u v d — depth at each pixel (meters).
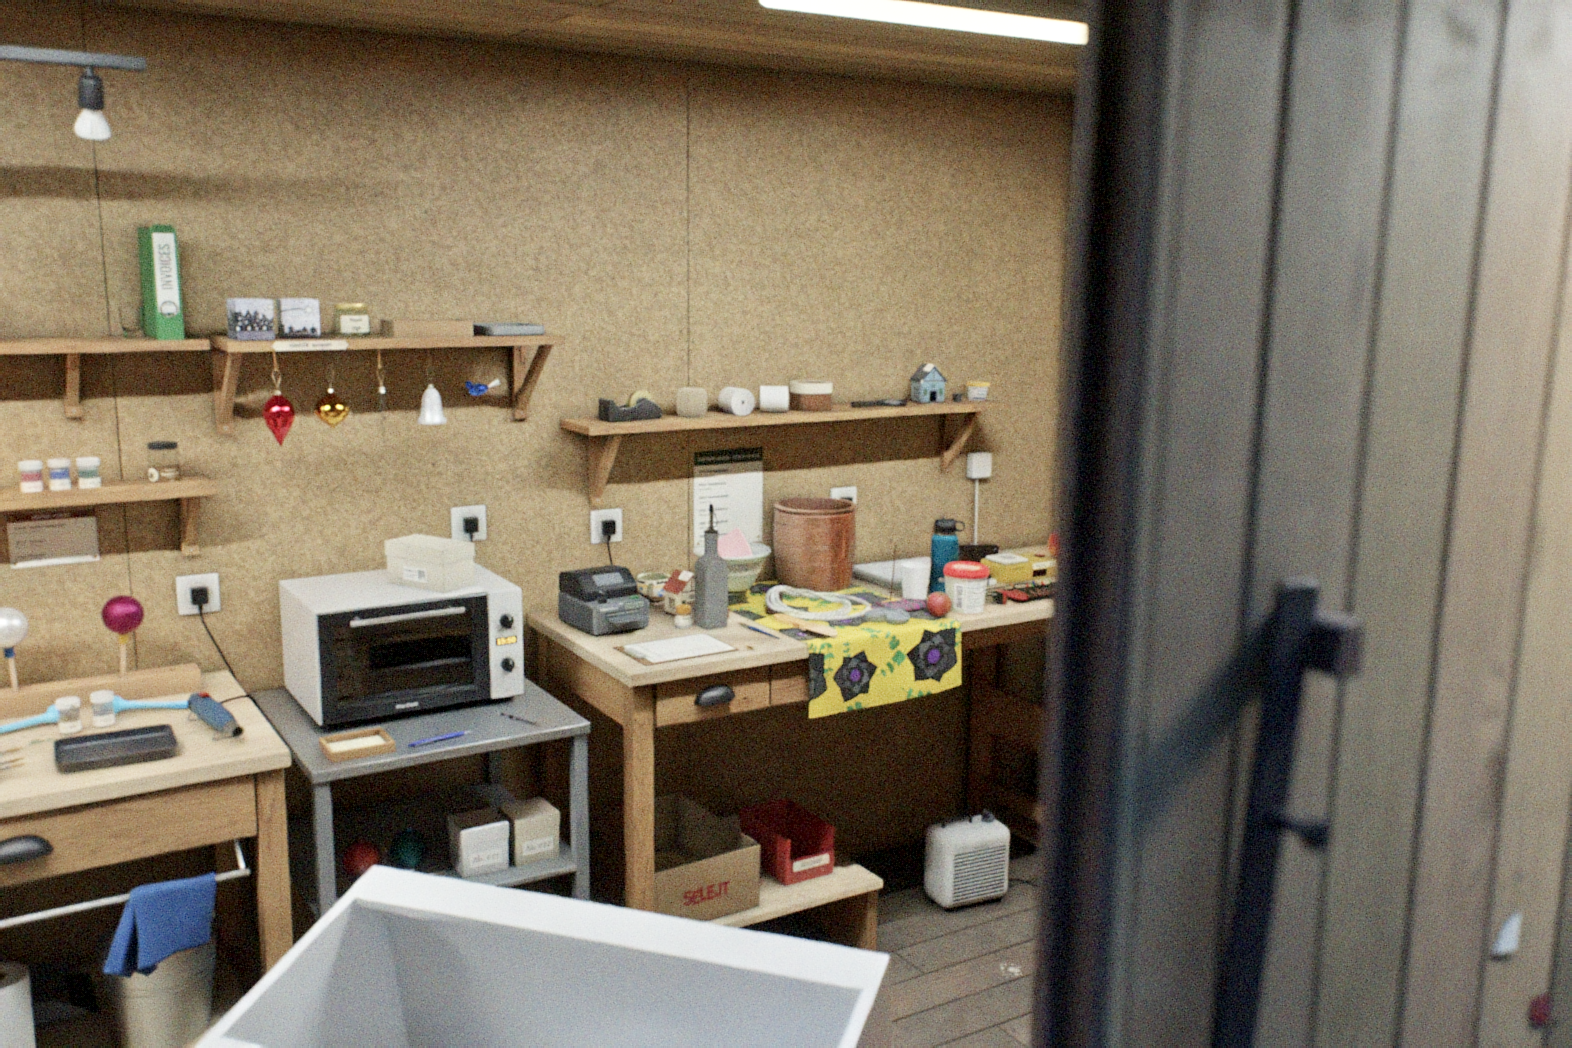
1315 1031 1.147
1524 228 1.112
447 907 2.002
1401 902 1.182
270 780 2.629
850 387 3.887
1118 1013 1.010
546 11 2.766
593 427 3.296
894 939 3.715
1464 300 1.088
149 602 3.014
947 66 3.496
